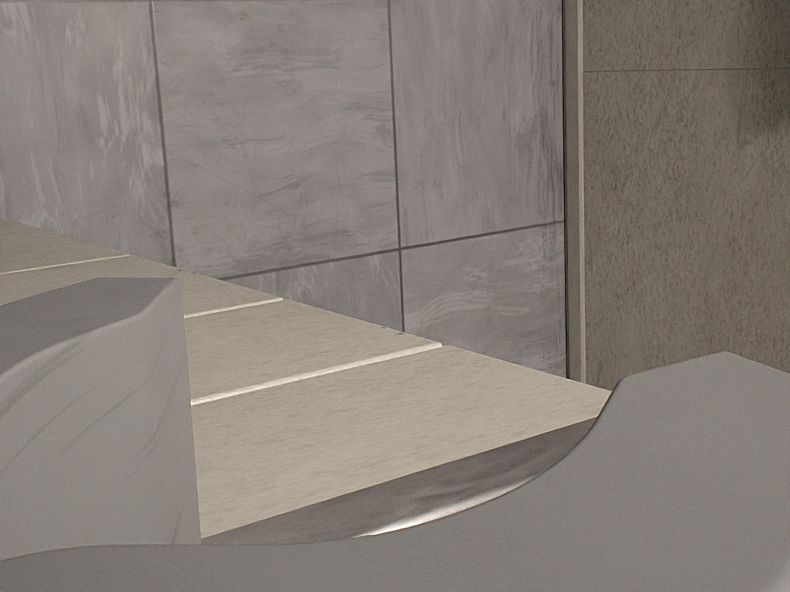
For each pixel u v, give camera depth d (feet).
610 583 0.287
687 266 4.786
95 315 0.463
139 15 3.959
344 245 4.588
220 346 1.814
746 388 0.431
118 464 0.468
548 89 5.105
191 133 4.133
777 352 4.499
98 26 3.881
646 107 4.828
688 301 4.812
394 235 4.726
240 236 4.308
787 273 4.405
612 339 5.199
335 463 1.281
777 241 4.418
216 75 4.158
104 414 0.453
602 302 5.212
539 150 5.126
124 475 0.473
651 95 4.796
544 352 5.326
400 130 4.668
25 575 0.288
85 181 3.930
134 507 0.484
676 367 0.443
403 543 0.301
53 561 0.293
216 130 4.189
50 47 3.798
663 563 0.296
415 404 1.478
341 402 1.500
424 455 1.293
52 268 2.557
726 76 4.485
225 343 1.831
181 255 4.178
